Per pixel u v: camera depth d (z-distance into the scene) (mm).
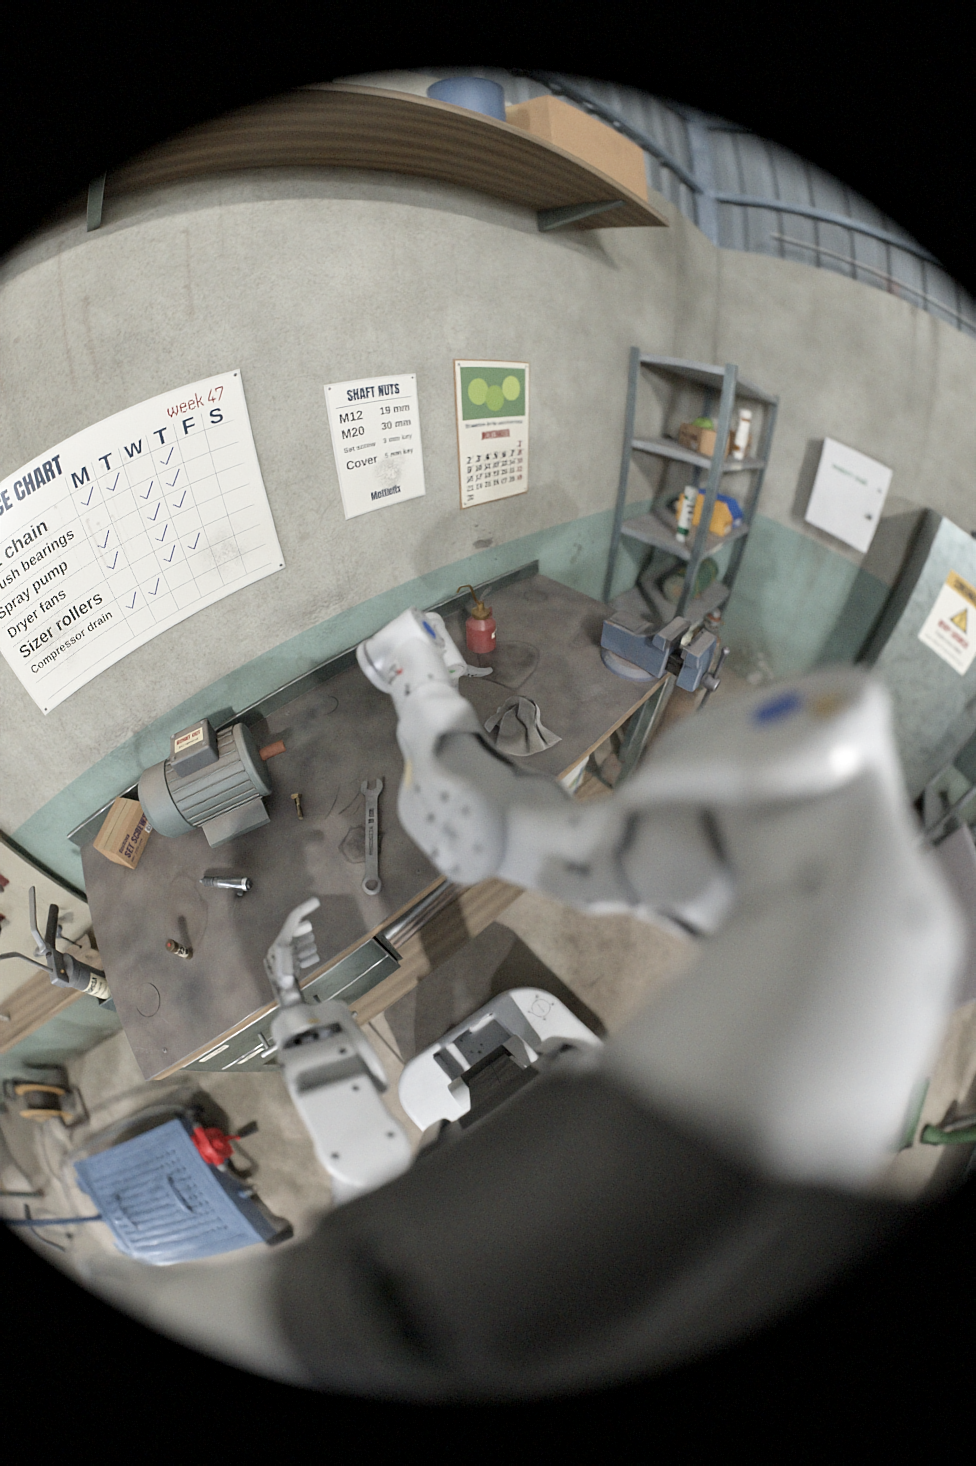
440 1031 1184
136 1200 417
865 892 69
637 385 1036
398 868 674
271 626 829
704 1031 69
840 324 597
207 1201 568
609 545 1590
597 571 1641
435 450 831
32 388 200
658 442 1218
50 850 621
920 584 880
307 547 781
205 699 801
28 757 514
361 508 803
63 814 626
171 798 607
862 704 110
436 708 434
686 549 1355
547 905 1484
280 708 946
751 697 194
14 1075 557
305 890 646
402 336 582
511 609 1187
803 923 76
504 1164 57
